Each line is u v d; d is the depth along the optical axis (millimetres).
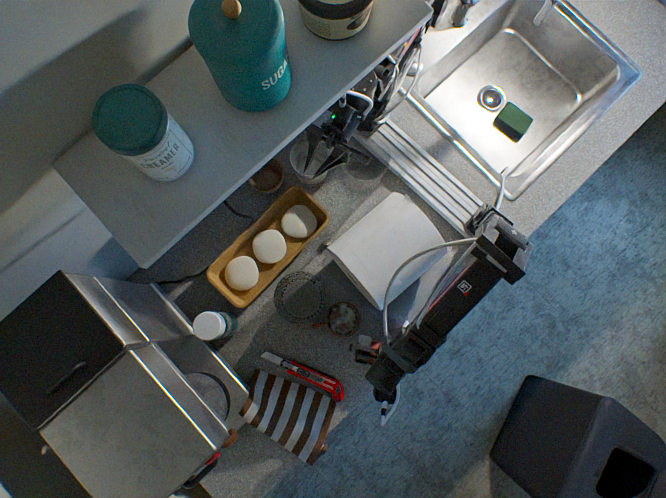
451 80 1466
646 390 2058
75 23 528
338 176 1243
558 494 1425
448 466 2006
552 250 2142
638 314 2105
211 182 662
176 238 658
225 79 588
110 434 737
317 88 683
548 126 1448
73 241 886
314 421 1153
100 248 987
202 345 1129
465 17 1269
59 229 821
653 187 2189
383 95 990
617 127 1270
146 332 874
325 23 647
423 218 1038
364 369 1174
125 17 573
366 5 626
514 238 805
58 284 760
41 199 722
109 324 762
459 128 1444
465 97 1458
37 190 699
